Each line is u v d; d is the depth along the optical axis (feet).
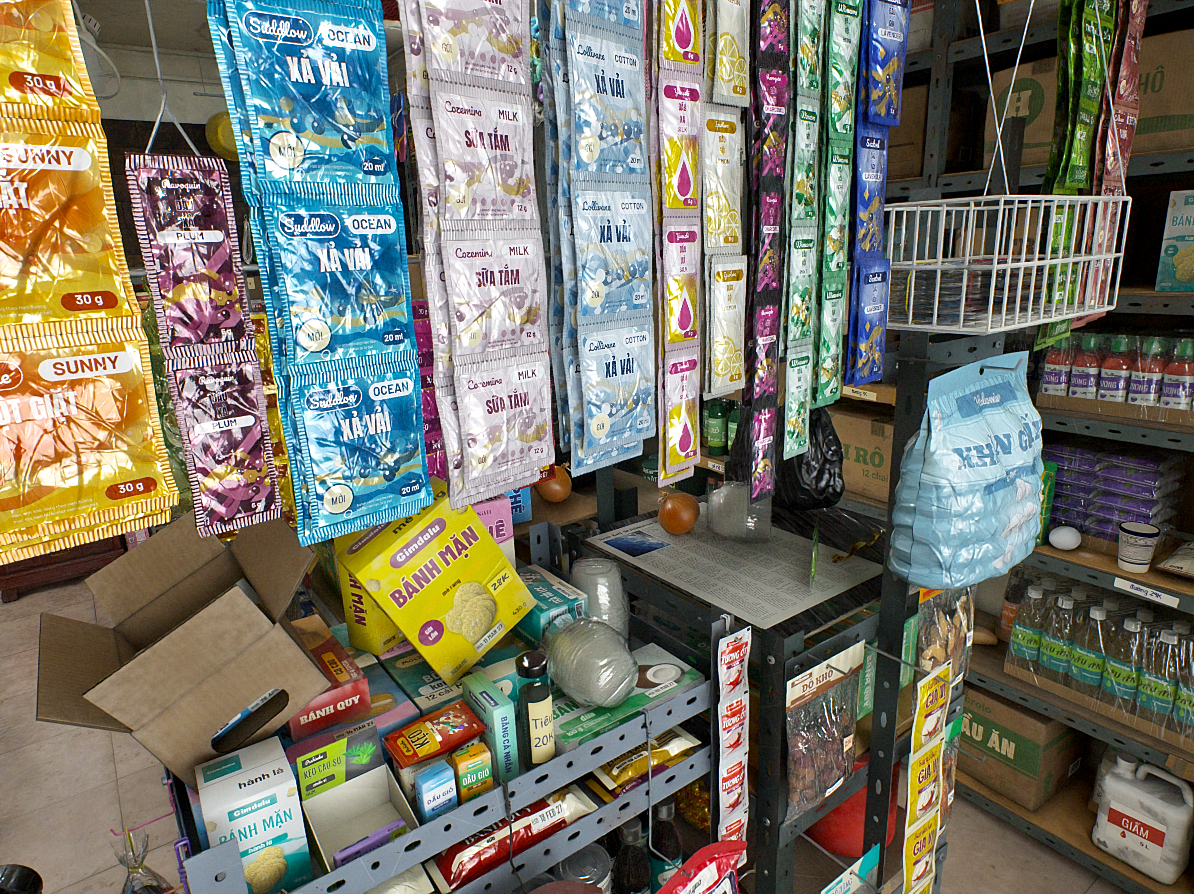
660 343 1.843
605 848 3.442
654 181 1.758
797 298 2.108
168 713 2.290
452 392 1.524
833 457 4.236
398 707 2.818
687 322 1.881
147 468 1.212
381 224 1.363
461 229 1.439
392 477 1.460
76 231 1.092
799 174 2.012
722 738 3.119
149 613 2.966
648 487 6.003
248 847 2.195
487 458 1.568
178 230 1.193
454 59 1.358
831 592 3.531
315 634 3.093
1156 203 6.189
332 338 1.328
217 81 14.560
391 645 3.246
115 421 1.169
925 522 2.746
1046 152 5.811
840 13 1.994
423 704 2.831
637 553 4.075
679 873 2.936
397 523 2.766
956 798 7.631
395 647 3.252
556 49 1.498
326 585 5.816
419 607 2.778
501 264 1.517
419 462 1.507
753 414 2.100
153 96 14.032
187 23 12.272
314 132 1.248
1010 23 5.877
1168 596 5.620
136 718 2.221
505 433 1.589
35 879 4.236
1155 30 5.892
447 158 1.379
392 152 1.355
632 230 1.692
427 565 2.762
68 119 1.071
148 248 1.173
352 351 1.366
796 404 2.202
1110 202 2.520
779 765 3.240
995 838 7.107
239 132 1.211
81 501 1.154
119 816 7.878
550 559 4.314
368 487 1.428
